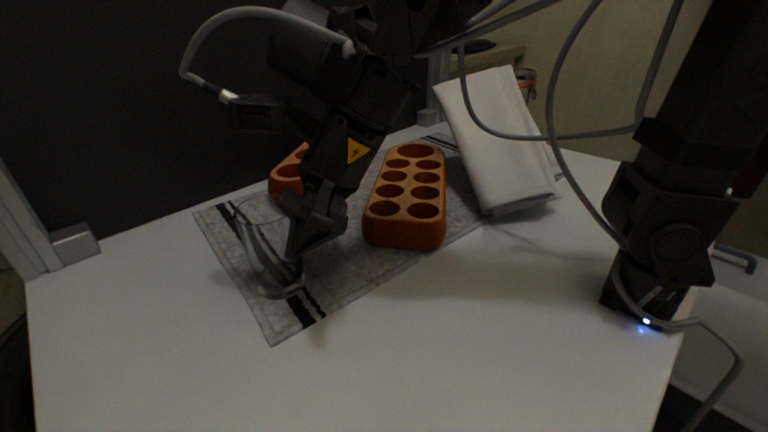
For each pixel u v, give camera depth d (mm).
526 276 395
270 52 265
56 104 407
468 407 271
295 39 256
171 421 269
